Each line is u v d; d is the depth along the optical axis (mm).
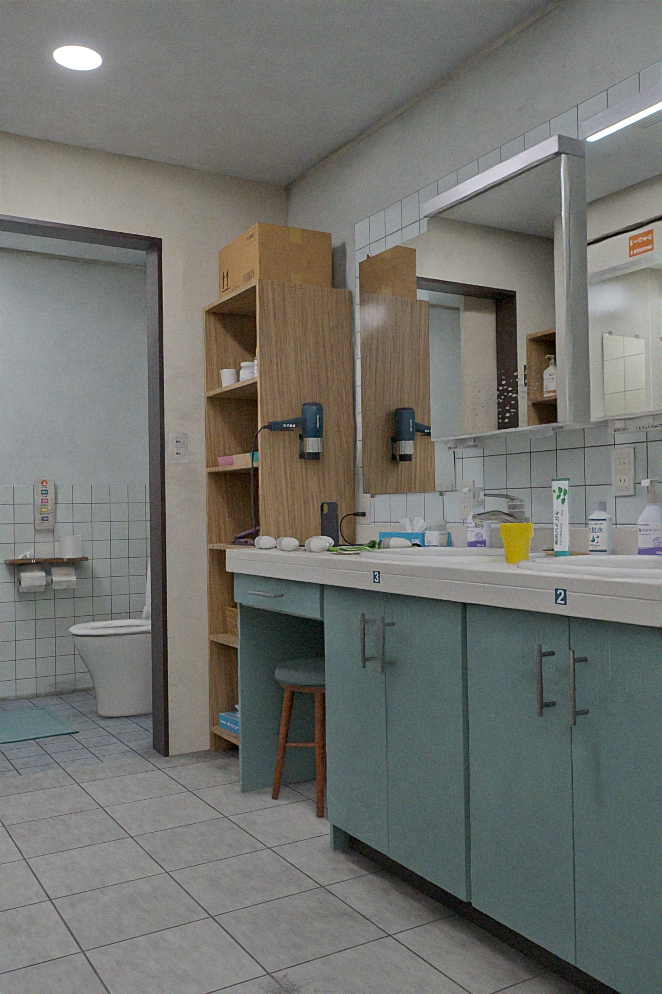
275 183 3695
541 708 1659
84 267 4741
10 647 4501
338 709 2373
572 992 1715
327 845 2484
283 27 2499
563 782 1665
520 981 1758
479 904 1877
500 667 1815
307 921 2029
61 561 4527
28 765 3322
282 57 2665
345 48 2619
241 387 3237
